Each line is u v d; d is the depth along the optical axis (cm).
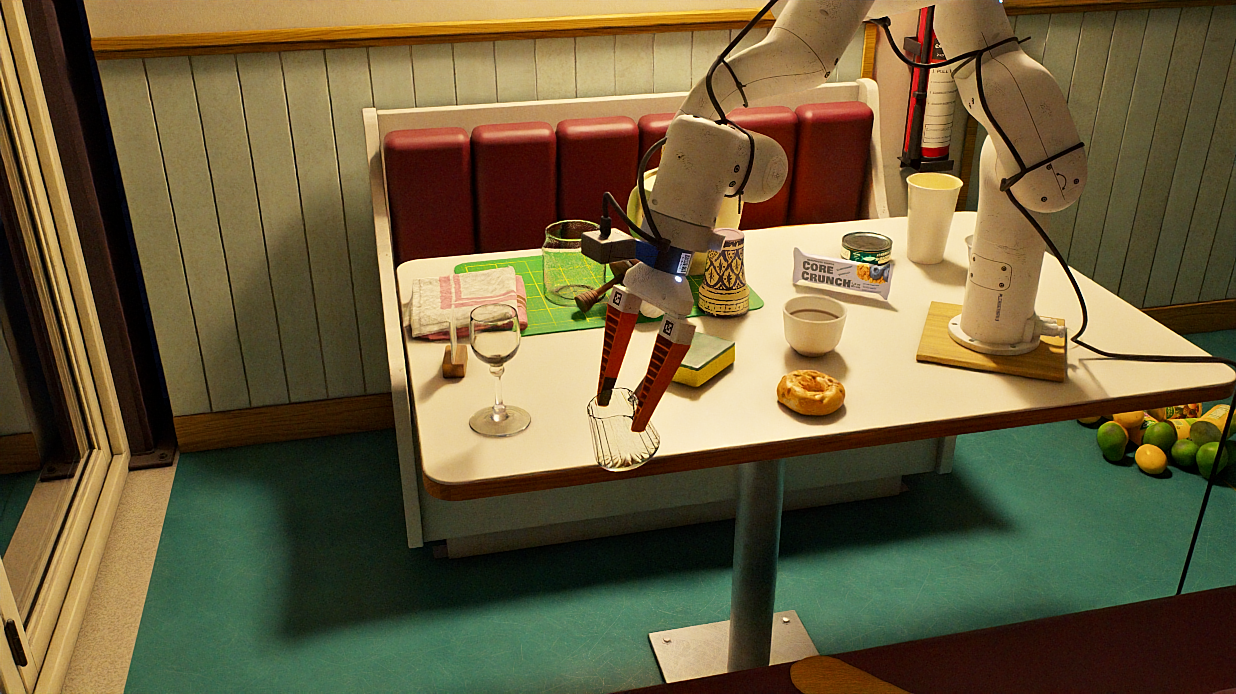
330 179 247.7
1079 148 132.0
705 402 140.7
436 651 205.3
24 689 186.7
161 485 255.9
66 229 233.1
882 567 227.2
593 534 235.9
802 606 216.3
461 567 227.8
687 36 251.8
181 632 210.3
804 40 118.5
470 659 203.3
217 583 223.5
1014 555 230.6
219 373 262.2
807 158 252.6
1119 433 258.7
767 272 179.4
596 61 249.6
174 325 254.4
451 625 211.8
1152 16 276.8
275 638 208.7
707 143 109.6
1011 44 134.1
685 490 230.1
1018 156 130.9
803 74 121.0
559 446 131.2
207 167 240.4
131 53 226.2
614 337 120.5
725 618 213.2
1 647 178.6
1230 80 290.5
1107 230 302.9
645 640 207.7
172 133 235.6
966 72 135.9
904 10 131.7
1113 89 283.6
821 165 254.3
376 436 275.1
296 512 245.8
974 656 138.1
